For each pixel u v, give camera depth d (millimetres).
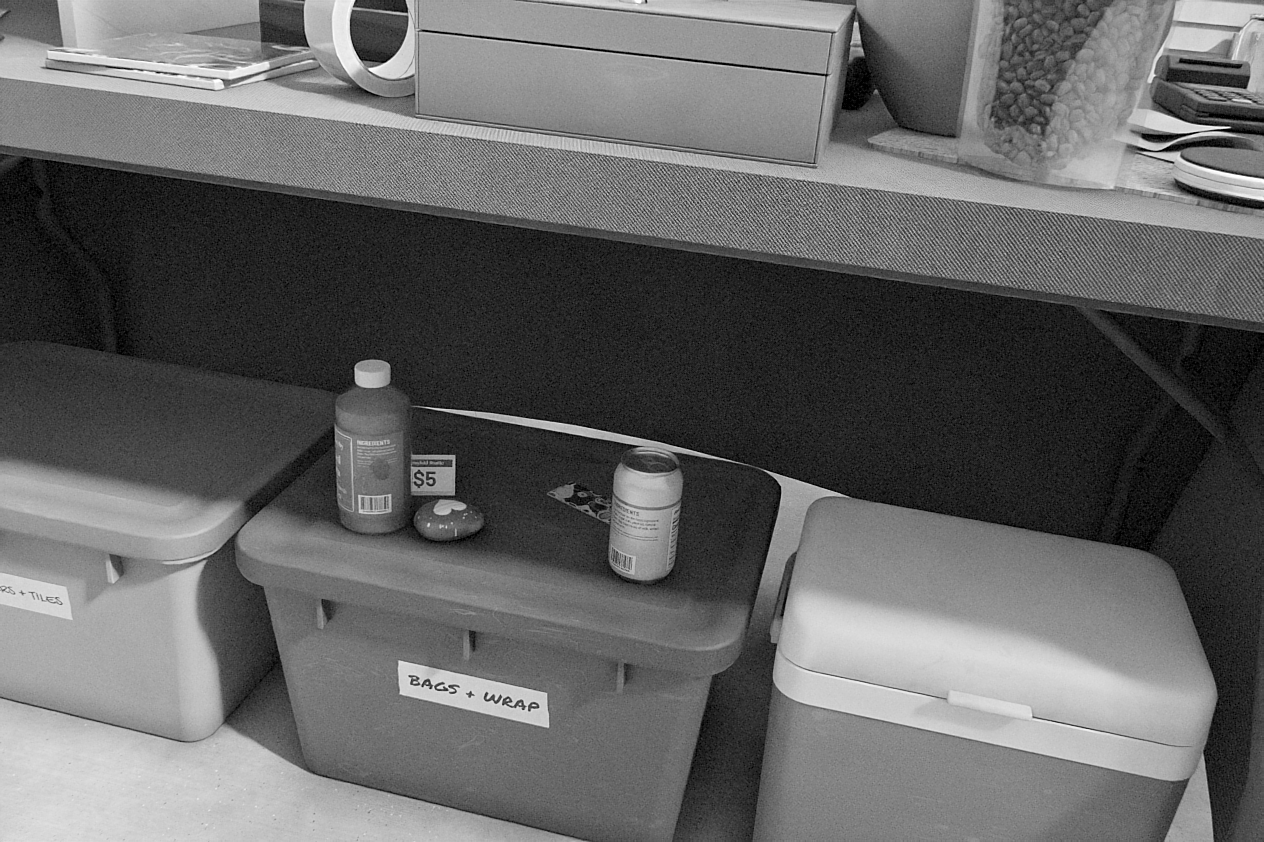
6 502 1129
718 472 1313
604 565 1115
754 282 1544
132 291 1783
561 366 1649
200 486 1195
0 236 1656
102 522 1109
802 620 995
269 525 1128
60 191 1753
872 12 858
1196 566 1325
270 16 1046
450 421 1375
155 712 1250
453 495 1218
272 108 807
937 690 977
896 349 1531
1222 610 1212
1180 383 1095
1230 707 1118
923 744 1004
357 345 1717
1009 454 1544
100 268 1709
